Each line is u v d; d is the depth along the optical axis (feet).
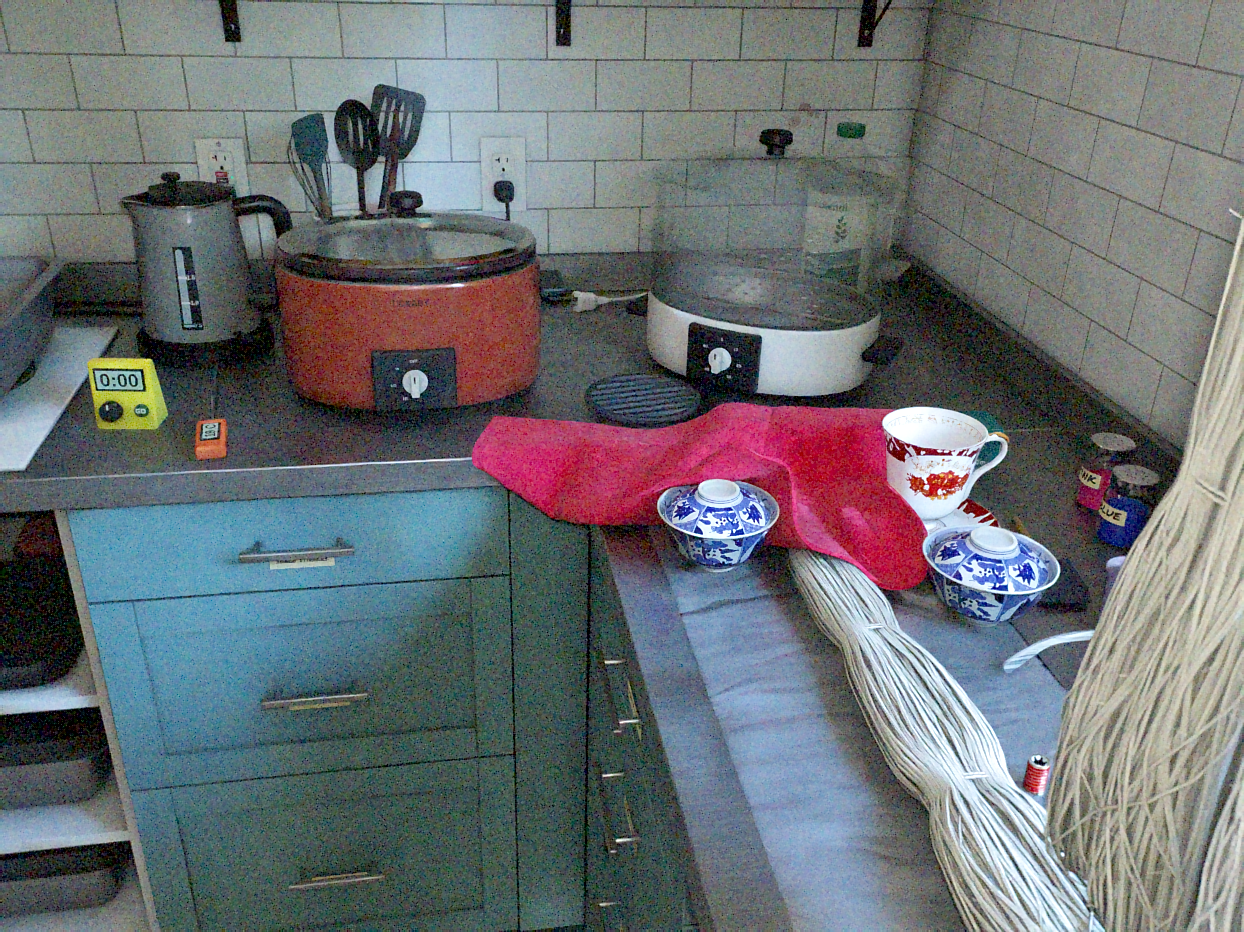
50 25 5.178
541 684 4.901
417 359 4.411
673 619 3.346
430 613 4.643
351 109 4.997
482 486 4.342
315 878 5.190
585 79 5.652
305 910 5.301
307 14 5.321
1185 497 1.649
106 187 5.527
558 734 5.043
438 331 4.399
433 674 4.808
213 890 5.153
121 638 4.463
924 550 3.335
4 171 5.424
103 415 4.357
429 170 5.731
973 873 2.293
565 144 5.781
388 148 5.486
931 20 5.791
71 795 5.163
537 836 5.302
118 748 4.775
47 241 5.597
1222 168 3.739
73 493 4.086
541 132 5.735
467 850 5.296
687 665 3.147
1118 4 4.249
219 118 5.465
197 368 4.999
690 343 4.793
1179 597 1.667
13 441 4.254
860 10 5.718
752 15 5.644
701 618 3.354
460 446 4.360
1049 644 3.121
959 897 2.300
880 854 2.543
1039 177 4.842
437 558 4.529
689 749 2.837
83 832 5.046
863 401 4.848
